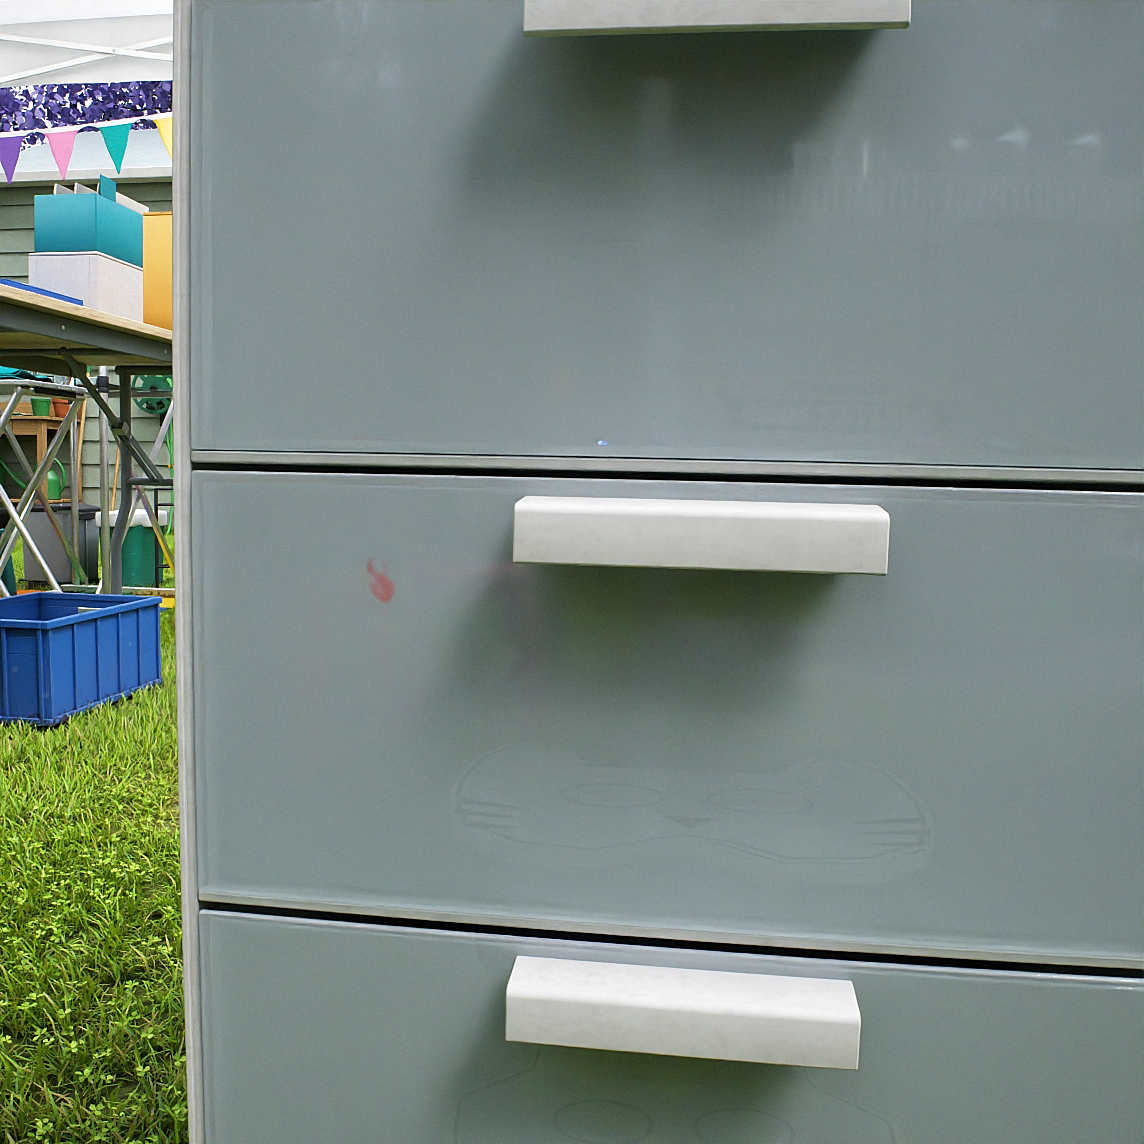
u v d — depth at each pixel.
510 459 0.324
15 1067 0.790
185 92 0.327
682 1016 0.312
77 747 1.633
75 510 3.660
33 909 1.060
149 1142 0.698
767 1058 0.310
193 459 0.338
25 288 1.943
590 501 0.311
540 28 0.291
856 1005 0.311
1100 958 0.315
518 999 0.318
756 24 0.283
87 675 1.925
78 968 0.942
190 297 0.334
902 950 0.322
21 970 0.946
